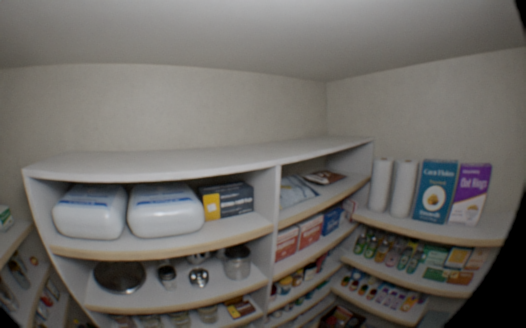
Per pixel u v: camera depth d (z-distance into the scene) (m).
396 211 0.564
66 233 0.314
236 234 0.512
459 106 0.412
